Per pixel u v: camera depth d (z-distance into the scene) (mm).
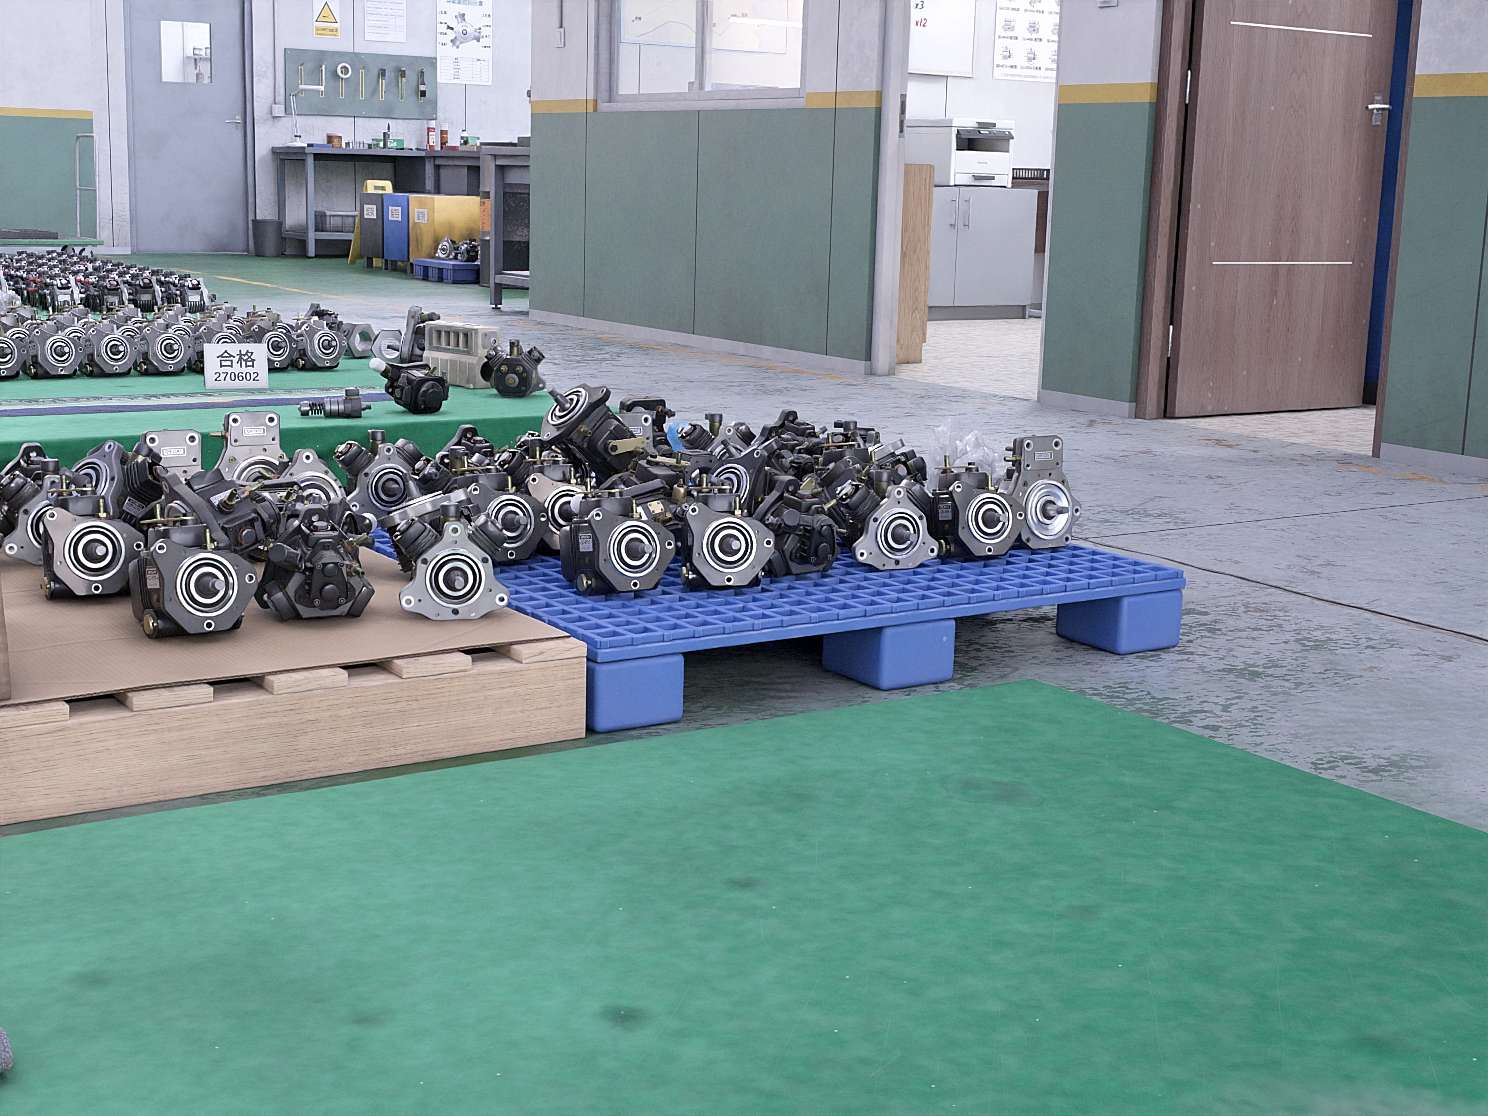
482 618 2691
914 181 7878
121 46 14741
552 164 9458
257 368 5190
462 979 1824
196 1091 1590
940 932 1972
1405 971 1905
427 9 16015
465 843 2190
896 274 7485
